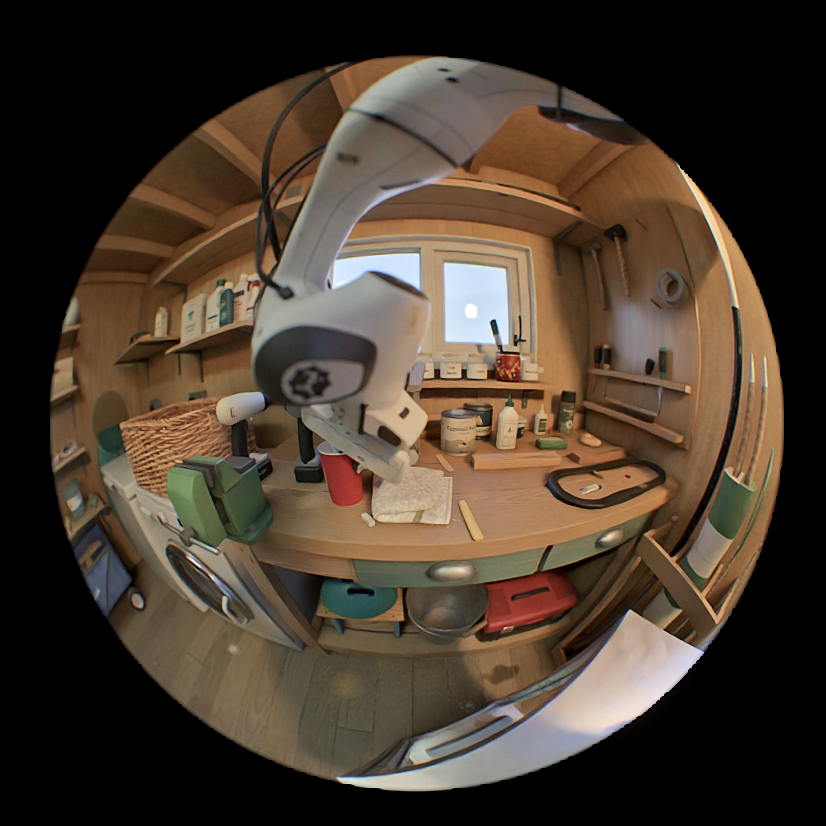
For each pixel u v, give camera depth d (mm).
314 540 327
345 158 76
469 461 621
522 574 397
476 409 744
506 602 622
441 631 501
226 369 832
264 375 152
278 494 440
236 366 831
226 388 857
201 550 399
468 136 58
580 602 682
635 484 400
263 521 330
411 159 79
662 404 428
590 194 425
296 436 836
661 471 397
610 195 324
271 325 144
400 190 126
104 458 395
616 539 356
